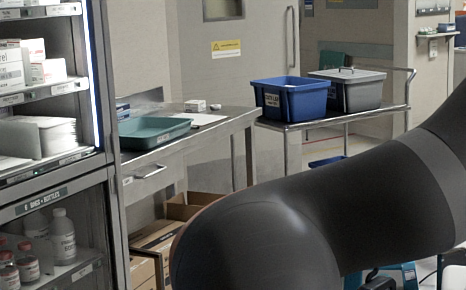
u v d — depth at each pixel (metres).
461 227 0.710
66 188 1.941
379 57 6.547
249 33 4.927
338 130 7.193
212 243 0.665
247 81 4.988
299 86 3.627
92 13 1.992
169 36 3.663
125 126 2.857
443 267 1.457
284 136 3.567
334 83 3.908
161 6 3.591
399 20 5.925
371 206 0.717
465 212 0.703
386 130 6.646
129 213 3.462
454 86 7.504
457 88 0.782
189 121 2.807
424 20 5.957
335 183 0.735
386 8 6.392
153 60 3.559
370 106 3.924
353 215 0.731
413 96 6.045
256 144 5.126
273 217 0.678
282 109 3.734
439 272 1.463
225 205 0.717
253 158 3.395
